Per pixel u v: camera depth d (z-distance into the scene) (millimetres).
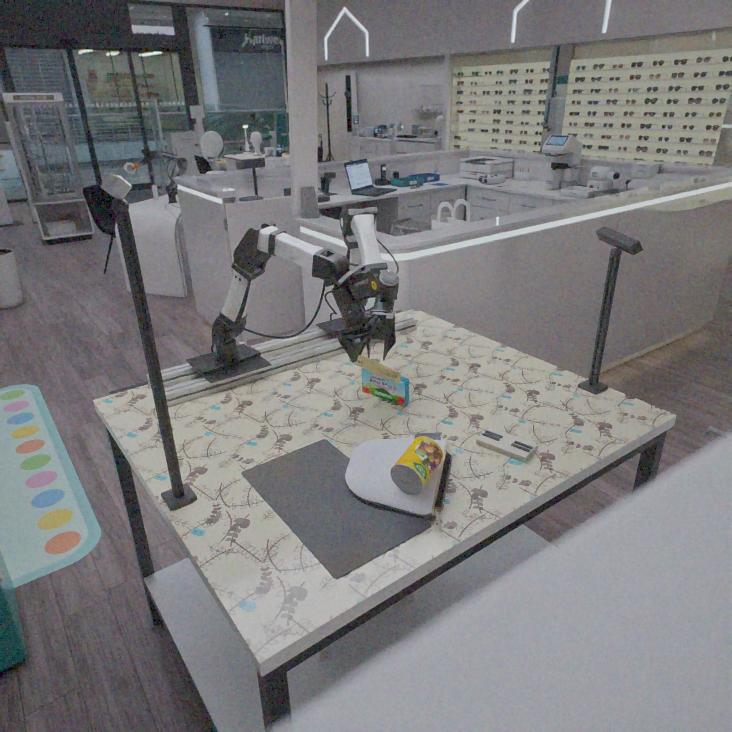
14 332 4558
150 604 1985
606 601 132
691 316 4025
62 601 2150
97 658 1933
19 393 3632
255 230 1487
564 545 147
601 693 112
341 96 11443
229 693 1560
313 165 2791
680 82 6246
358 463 1320
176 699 1796
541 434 1462
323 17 10651
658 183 3710
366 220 1728
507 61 7723
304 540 1134
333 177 4637
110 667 1901
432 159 5464
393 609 1764
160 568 2278
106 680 1861
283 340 1942
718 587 135
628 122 6794
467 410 1577
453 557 1130
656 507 160
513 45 7542
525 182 5055
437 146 9115
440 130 9155
